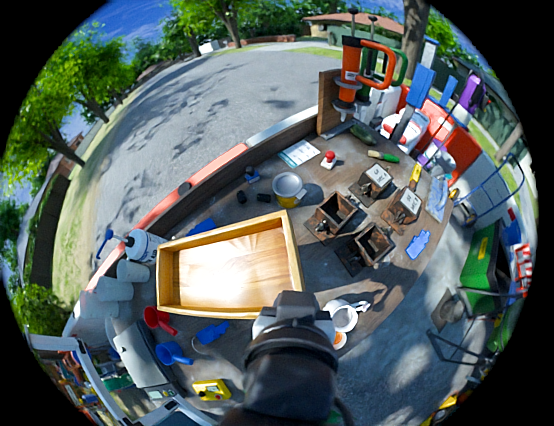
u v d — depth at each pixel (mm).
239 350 357
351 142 577
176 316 424
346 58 260
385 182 399
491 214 539
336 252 419
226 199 567
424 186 437
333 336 93
